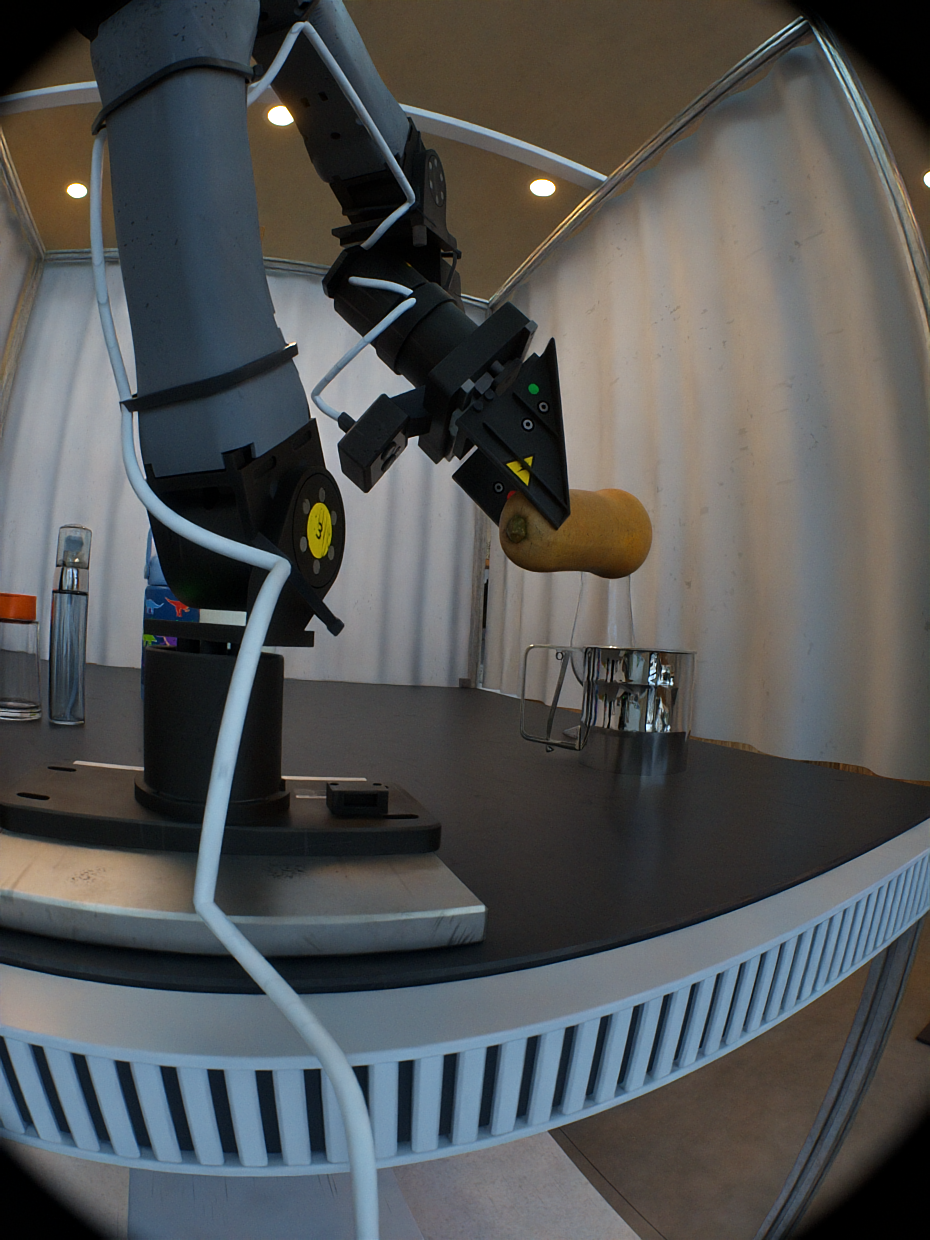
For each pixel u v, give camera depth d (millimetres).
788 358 535
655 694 459
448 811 342
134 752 389
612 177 797
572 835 305
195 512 225
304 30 196
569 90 1841
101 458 1019
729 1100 1056
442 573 1271
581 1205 614
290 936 159
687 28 1345
